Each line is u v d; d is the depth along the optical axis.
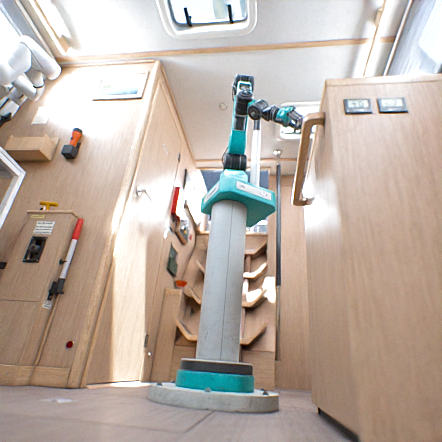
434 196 0.689
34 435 0.484
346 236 0.670
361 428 0.515
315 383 0.996
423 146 0.752
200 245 3.112
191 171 2.949
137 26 1.851
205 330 1.163
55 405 0.779
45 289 1.298
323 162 0.919
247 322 2.198
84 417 0.652
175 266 2.414
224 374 1.028
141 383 1.782
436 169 0.719
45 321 1.299
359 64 1.966
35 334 1.245
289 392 2.086
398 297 0.601
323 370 0.860
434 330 0.568
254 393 1.045
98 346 1.360
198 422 0.704
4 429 0.510
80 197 1.604
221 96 2.286
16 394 0.931
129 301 1.660
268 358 1.956
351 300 0.609
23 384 1.180
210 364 1.045
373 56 1.835
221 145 2.794
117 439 0.494
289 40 1.859
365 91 0.856
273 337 2.070
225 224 1.343
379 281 0.619
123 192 1.580
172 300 2.198
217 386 1.008
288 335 2.458
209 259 1.305
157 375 1.986
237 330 1.185
